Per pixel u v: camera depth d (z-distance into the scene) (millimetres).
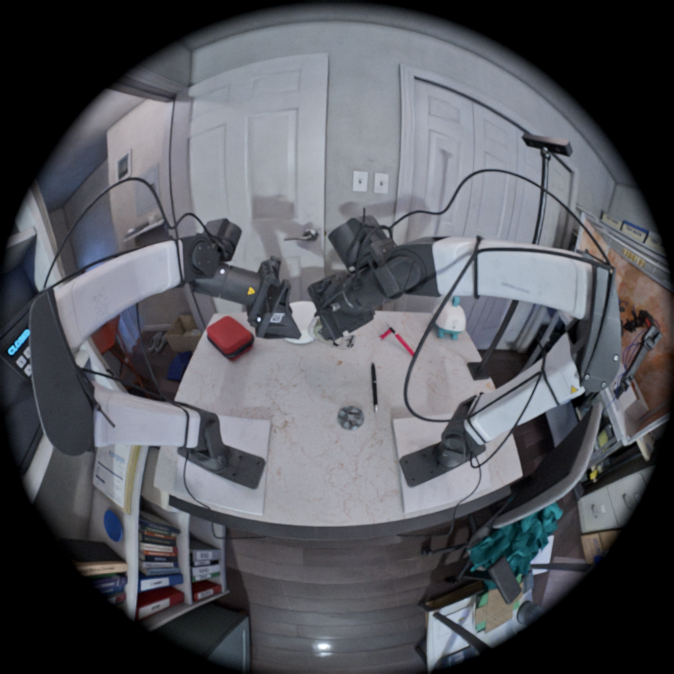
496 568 205
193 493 306
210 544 639
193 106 359
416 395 512
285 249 1036
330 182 934
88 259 1482
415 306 1502
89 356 256
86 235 1190
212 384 517
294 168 757
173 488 300
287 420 463
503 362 1693
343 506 335
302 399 502
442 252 192
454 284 172
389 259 242
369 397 510
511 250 132
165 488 300
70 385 61
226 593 401
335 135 738
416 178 909
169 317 1805
